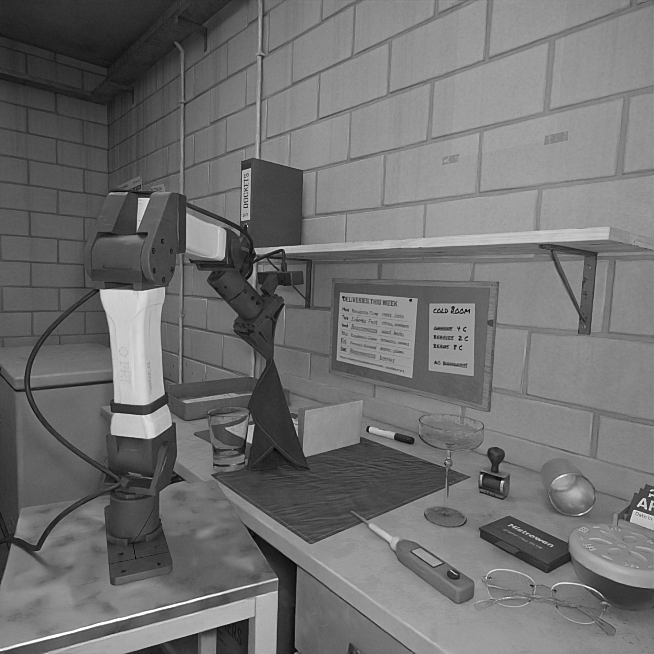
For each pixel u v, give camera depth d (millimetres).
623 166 900
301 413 1048
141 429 627
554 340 1006
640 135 876
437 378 1212
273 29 1716
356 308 1422
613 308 919
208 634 862
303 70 1596
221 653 1324
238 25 1891
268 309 927
